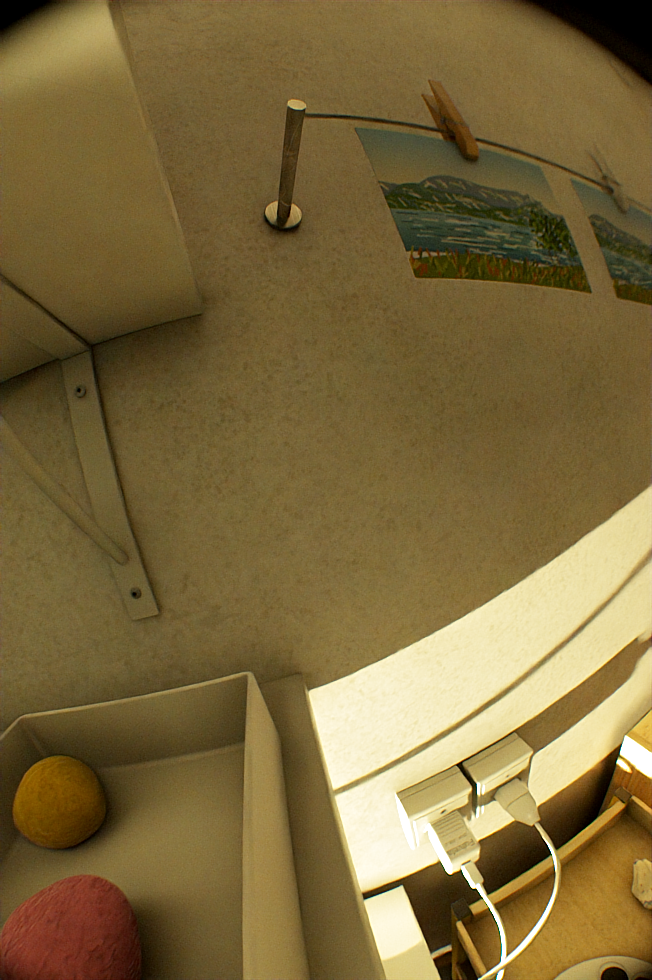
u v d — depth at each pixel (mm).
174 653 185
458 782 226
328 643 204
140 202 76
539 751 276
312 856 79
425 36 158
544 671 255
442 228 113
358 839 237
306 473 189
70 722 120
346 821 230
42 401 152
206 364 171
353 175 171
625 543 264
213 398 174
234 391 176
